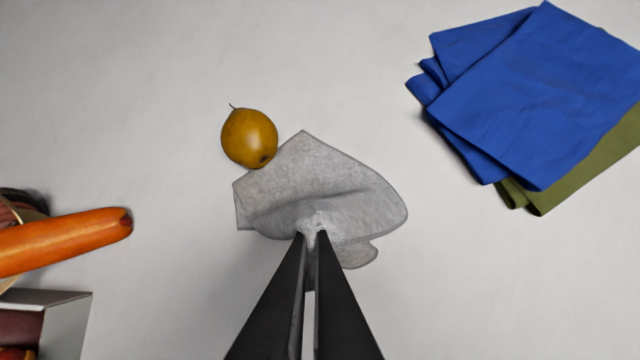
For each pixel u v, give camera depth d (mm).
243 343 54
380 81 297
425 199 266
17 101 307
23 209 237
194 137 290
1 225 224
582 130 234
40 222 223
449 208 263
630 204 258
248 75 304
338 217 134
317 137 285
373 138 282
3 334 201
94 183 282
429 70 285
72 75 312
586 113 236
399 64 301
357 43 308
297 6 323
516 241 254
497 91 255
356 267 183
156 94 303
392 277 251
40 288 260
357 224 150
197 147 287
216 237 265
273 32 316
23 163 290
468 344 237
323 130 286
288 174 268
